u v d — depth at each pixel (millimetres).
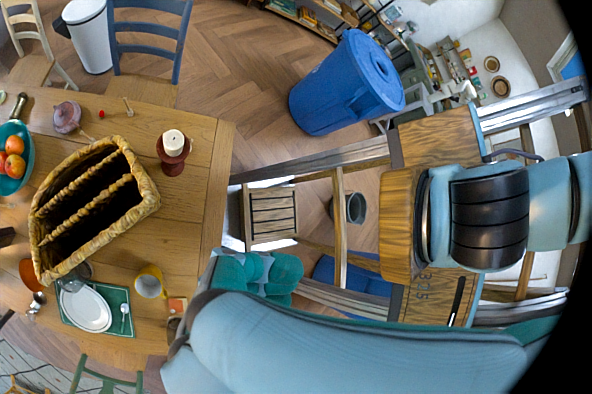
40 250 242
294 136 1731
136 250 493
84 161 430
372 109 1095
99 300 386
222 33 1659
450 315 152
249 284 85
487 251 83
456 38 1422
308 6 2079
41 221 295
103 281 425
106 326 365
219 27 1661
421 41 1971
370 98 1059
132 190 483
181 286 521
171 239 543
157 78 902
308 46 2111
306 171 586
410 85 2093
